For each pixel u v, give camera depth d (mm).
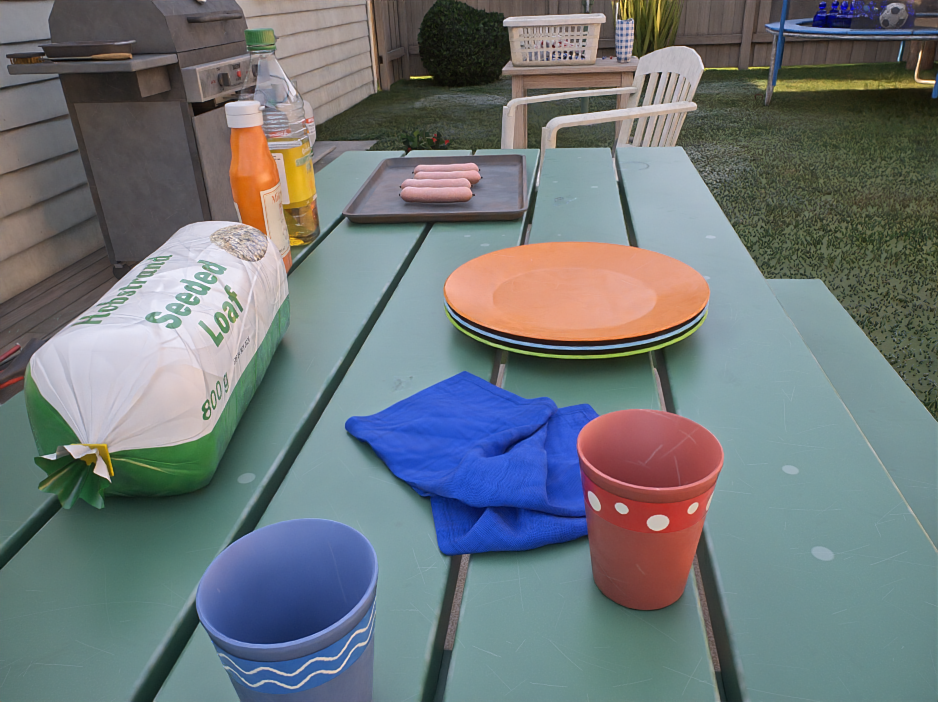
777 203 3652
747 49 8538
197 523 492
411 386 648
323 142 5618
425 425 570
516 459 490
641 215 1087
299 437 594
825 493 494
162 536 481
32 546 478
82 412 459
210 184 2796
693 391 621
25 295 2915
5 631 414
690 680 367
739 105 6339
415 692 367
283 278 709
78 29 2584
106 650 399
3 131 2856
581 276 802
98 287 2964
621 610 409
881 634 388
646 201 1154
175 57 2565
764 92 7013
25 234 2968
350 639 300
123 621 417
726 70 8560
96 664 391
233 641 283
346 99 7106
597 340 629
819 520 470
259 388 656
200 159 2739
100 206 2875
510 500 461
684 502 364
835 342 1327
